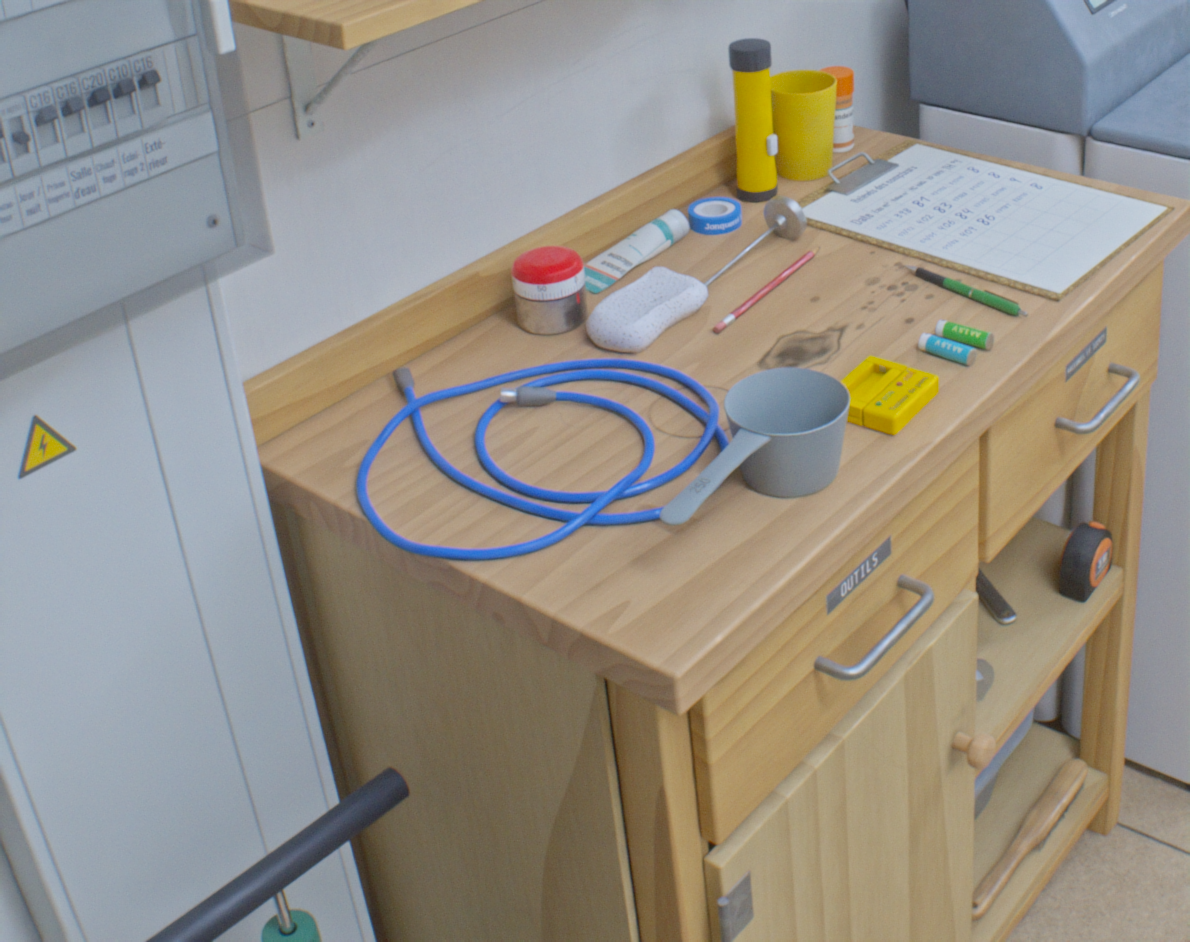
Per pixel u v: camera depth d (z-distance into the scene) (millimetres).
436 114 1276
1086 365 1389
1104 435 1460
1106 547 1608
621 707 975
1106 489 1628
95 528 993
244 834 1140
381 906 1296
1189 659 1776
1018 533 1717
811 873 1130
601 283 1390
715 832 1006
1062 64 1631
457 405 1206
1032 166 1608
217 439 1067
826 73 1607
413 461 1133
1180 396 1671
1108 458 1613
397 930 1294
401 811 1203
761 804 1071
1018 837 1630
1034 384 1299
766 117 1524
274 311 1171
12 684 955
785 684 1044
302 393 1182
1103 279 1366
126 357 994
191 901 1105
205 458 1060
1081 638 1574
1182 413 1677
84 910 1023
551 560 1018
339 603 1142
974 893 1557
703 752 983
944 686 1264
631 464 1123
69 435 967
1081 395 1392
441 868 1196
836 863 1161
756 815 1061
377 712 1166
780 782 1091
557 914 1107
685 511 974
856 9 1779
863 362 1216
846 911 1193
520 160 1368
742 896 1047
